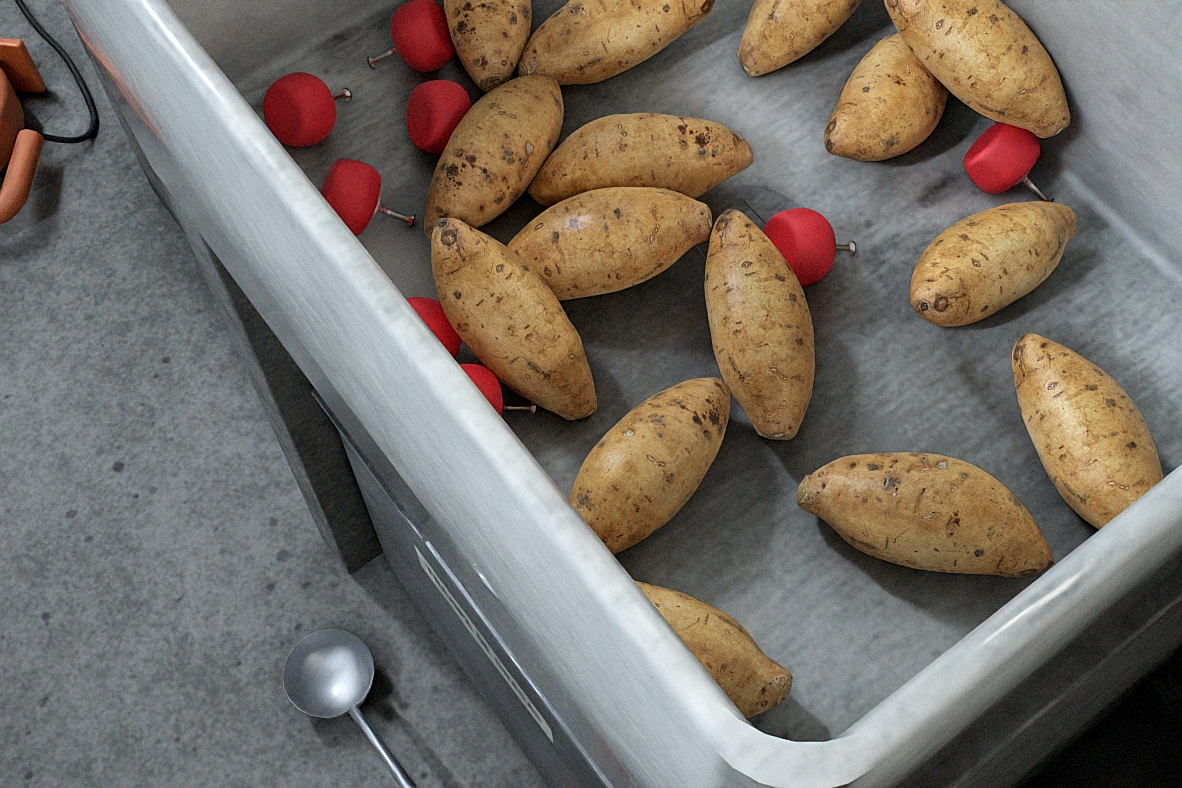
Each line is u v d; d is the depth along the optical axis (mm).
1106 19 710
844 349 745
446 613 1142
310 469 1159
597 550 407
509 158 751
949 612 677
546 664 591
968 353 743
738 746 380
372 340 475
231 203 589
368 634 1321
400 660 1308
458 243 689
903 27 749
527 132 755
